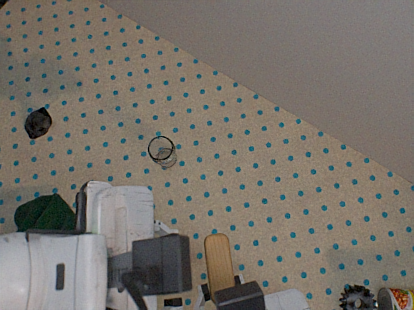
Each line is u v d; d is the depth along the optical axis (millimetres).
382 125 663
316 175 803
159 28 862
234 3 602
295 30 570
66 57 890
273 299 429
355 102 649
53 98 862
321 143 823
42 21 919
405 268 749
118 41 899
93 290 260
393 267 750
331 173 804
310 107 764
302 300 421
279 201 789
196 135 832
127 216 381
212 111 847
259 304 292
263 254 761
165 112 848
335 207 784
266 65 717
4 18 924
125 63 883
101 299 263
